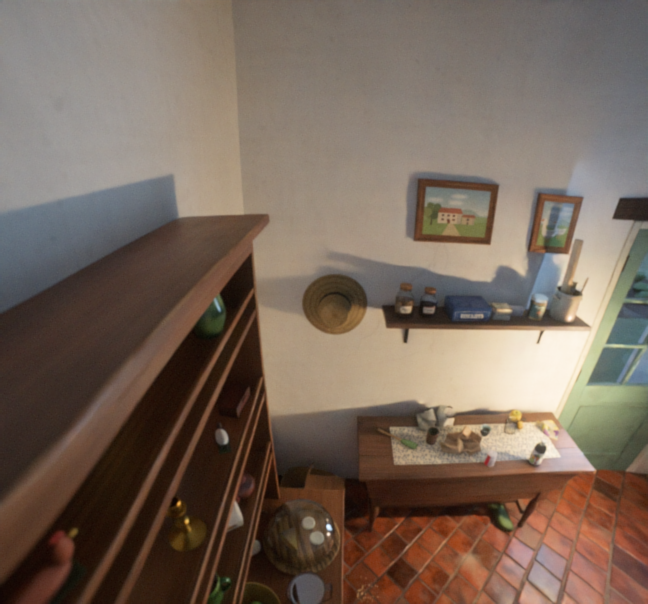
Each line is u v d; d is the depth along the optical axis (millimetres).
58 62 485
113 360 307
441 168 1534
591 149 1409
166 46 799
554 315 1684
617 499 2222
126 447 542
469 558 1918
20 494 181
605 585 1784
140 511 434
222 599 820
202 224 862
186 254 619
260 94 1440
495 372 2038
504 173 1509
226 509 769
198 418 619
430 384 2109
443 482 1759
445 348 1982
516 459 1736
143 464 512
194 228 823
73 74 513
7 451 202
